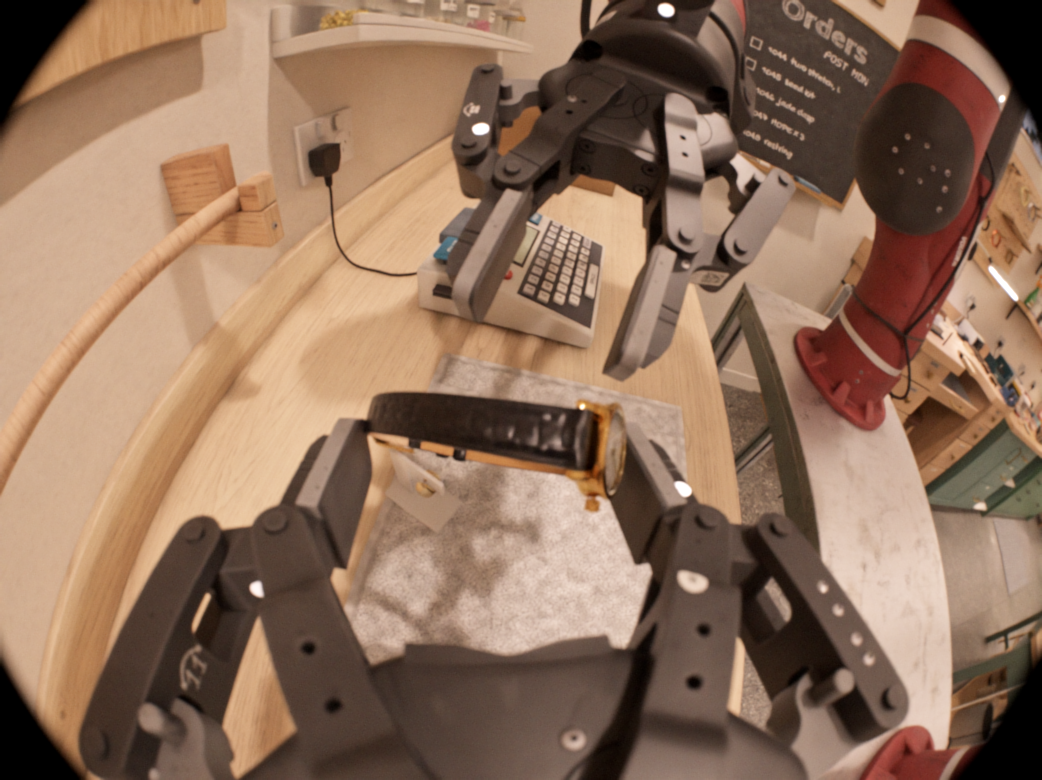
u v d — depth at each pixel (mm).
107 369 160
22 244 60
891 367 335
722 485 307
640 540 85
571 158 115
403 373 344
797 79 654
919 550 261
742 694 818
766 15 529
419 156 600
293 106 268
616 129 105
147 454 200
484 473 286
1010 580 842
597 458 77
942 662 154
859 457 348
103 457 160
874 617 215
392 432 84
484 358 368
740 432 1532
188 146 172
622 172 117
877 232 315
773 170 103
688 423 349
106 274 141
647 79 110
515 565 244
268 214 193
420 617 212
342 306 394
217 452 260
